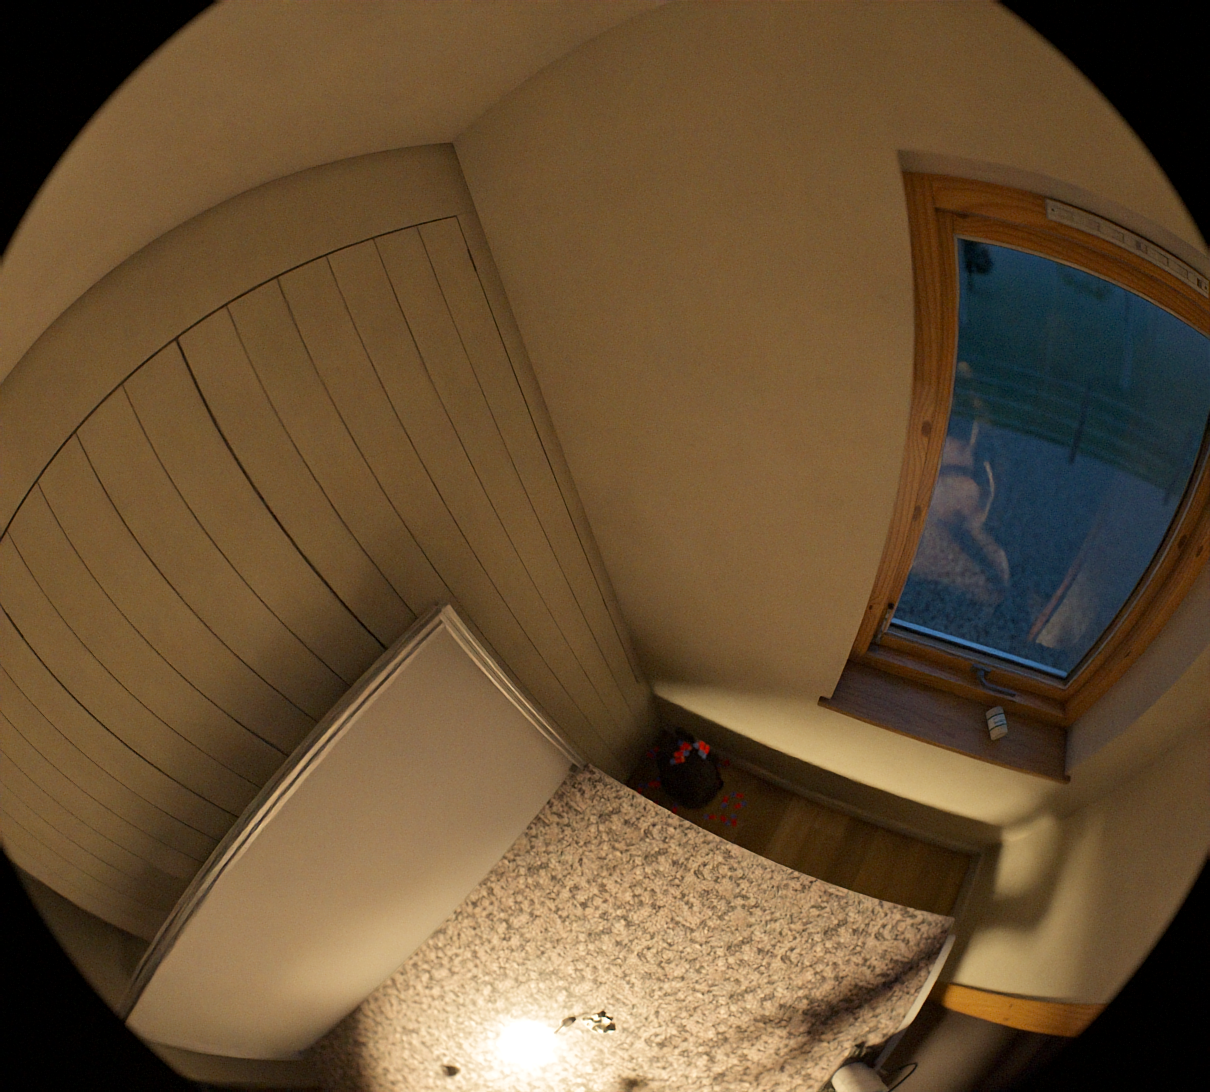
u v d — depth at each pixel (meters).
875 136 0.167
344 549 0.545
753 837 1.313
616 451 0.776
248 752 0.424
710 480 0.673
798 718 1.008
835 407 0.440
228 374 0.323
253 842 0.346
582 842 0.916
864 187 0.223
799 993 0.422
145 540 0.267
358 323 0.456
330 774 0.487
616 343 0.593
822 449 0.493
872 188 0.218
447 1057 0.350
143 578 0.269
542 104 0.308
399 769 0.608
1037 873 0.356
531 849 0.922
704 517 0.745
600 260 0.492
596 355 0.636
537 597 0.935
